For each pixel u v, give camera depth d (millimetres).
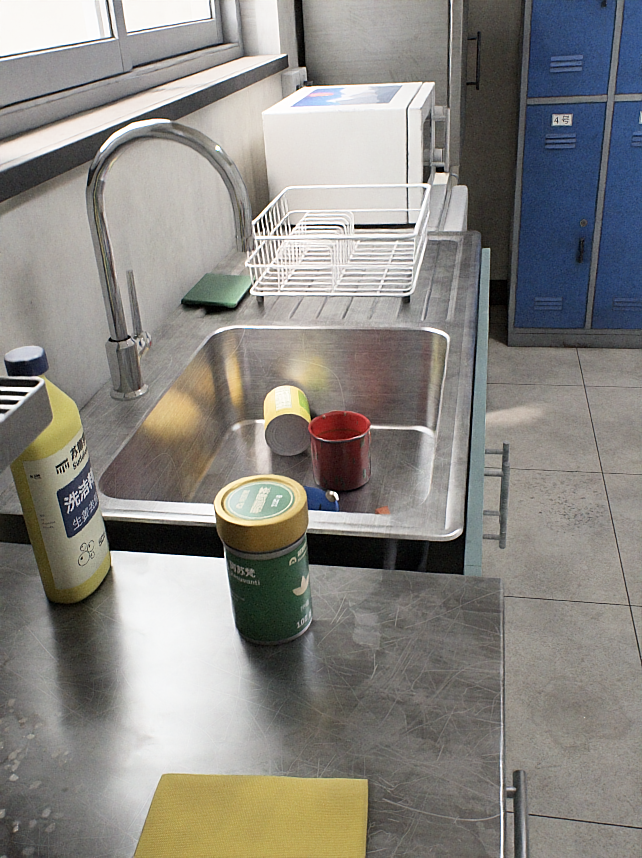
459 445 973
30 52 1268
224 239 1852
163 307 1516
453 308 1375
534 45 2812
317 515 866
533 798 1522
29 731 636
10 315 1028
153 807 564
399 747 602
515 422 2784
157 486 1123
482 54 3289
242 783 576
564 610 1959
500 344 3369
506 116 3381
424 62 2400
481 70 3318
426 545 932
